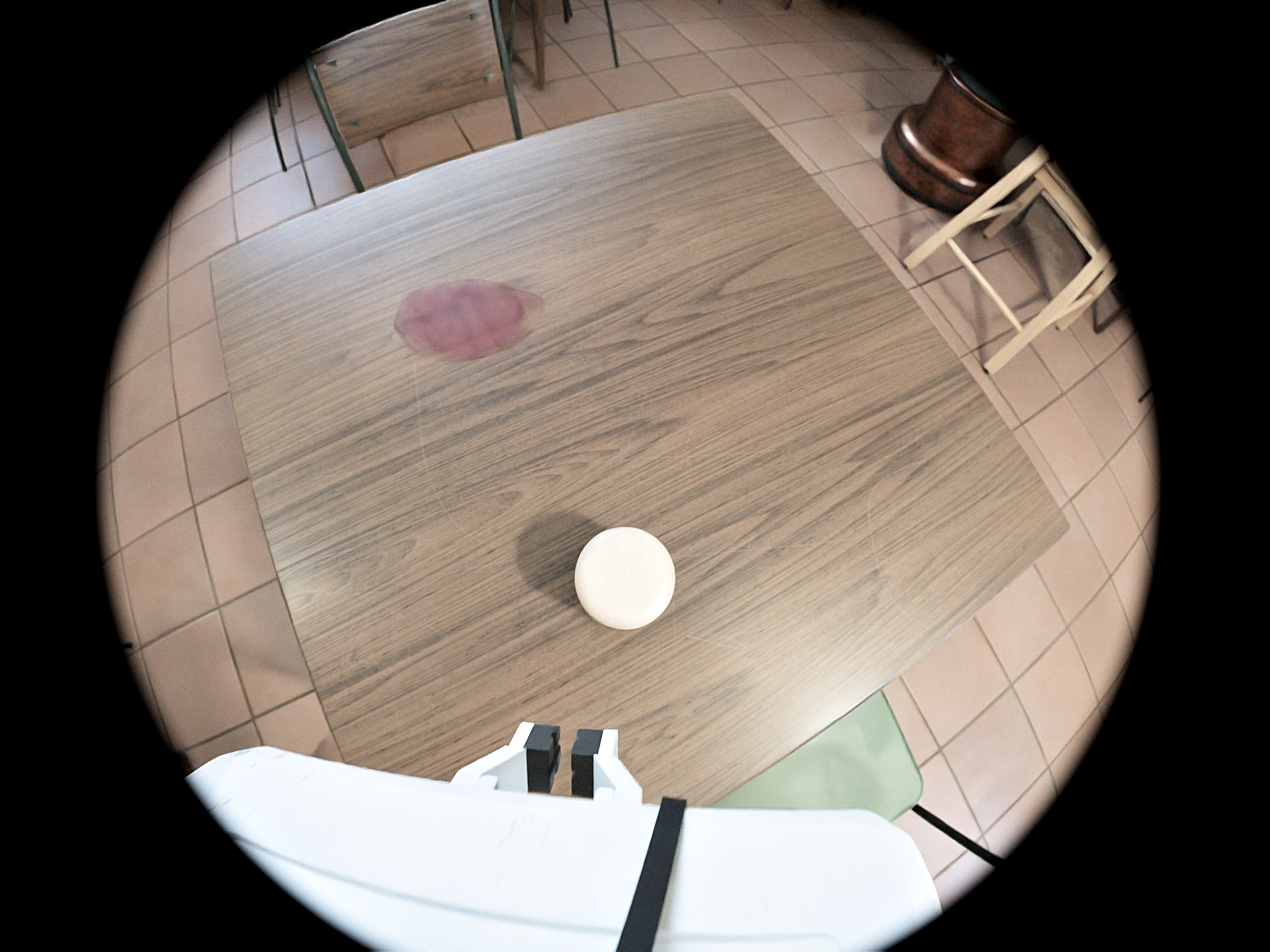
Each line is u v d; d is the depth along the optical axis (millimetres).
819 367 519
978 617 1214
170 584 1060
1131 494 1391
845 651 427
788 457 482
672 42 1906
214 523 1121
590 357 499
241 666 1025
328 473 438
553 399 481
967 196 1577
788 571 446
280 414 452
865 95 1915
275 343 475
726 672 414
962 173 1514
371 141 1569
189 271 1349
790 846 102
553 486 453
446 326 496
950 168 1519
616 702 399
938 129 1485
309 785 114
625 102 1726
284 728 994
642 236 556
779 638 427
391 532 427
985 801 1061
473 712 387
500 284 518
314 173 1506
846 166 1722
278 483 430
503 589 420
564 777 377
